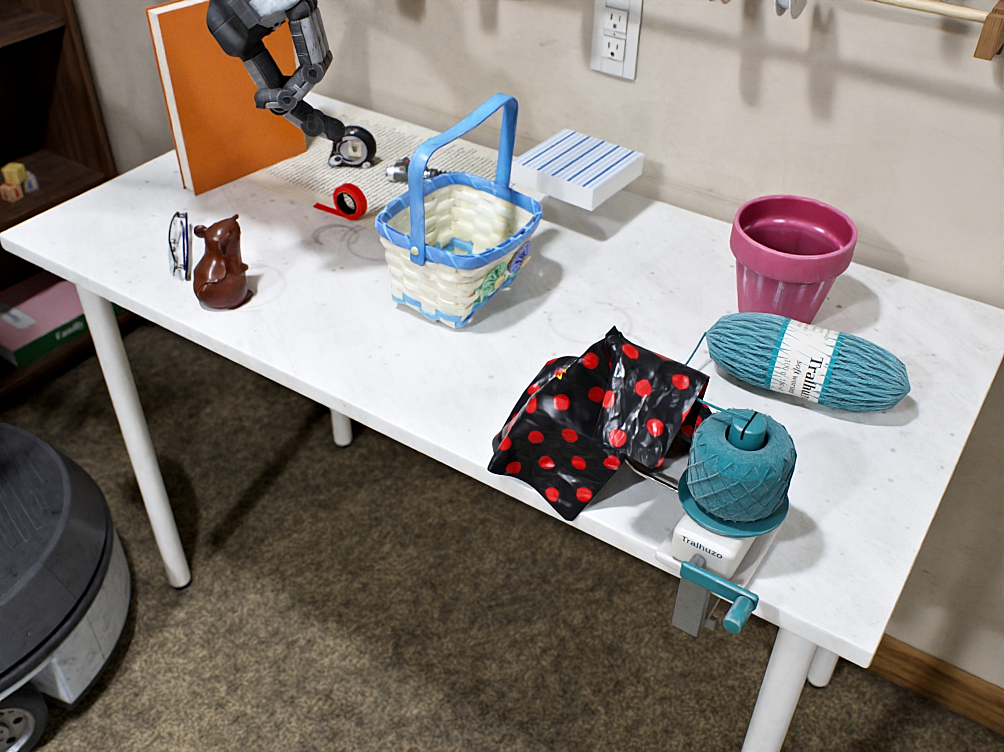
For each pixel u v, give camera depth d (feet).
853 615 2.823
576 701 5.406
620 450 2.769
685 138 4.488
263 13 3.273
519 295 4.052
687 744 5.217
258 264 4.202
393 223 3.846
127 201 4.602
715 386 3.615
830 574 2.938
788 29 3.967
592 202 4.184
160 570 6.067
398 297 3.887
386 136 5.170
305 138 5.137
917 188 4.018
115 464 6.778
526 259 3.868
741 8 4.028
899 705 5.419
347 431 6.849
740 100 4.243
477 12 4.754
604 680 5.512
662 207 4.638
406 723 5.286
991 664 5.124
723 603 5.940
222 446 6.934
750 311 3.857
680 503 3.154
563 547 6.263
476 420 3.448
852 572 2.946
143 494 5.430
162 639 5.676
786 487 2.789
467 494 6.610
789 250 3.984
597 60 4.505
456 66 4.998
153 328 7.998
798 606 2.845
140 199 4.618
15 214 6.669
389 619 5.810
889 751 5.204
